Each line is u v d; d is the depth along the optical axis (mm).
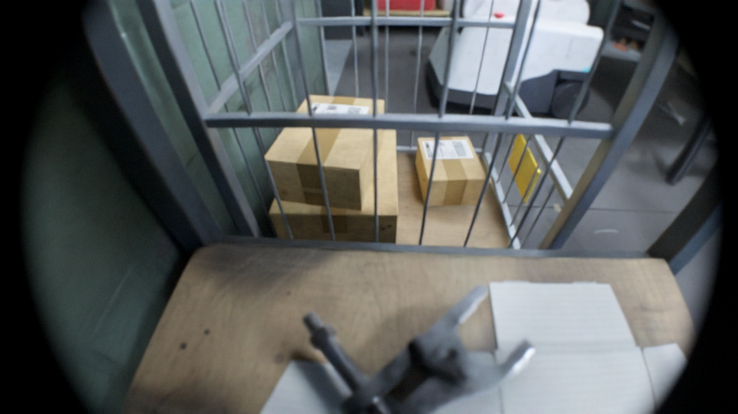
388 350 296
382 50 1856
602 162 365
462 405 257
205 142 389
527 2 602
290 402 261
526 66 1088
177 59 310
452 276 352
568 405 249
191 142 429
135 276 331
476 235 718
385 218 561
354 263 367
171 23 292
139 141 268
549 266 357
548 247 499
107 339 286
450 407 256
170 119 380
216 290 345
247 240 418
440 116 350
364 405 227
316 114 365
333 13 1883
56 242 231
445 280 349
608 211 892
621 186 970
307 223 580
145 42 321
